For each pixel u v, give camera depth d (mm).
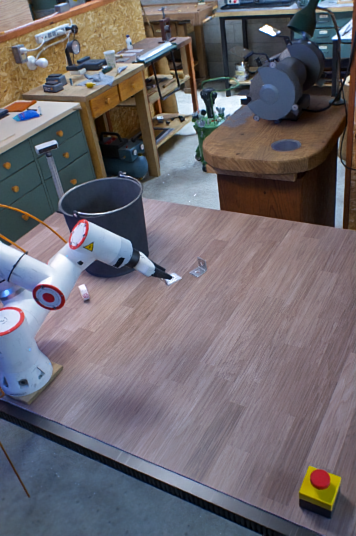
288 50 2477
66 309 1748
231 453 1220
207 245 1961
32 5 6168
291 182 2181
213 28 5921
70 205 1889
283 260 1822
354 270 1726
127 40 4249
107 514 1899
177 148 4636
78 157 3319
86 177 3408
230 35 5878
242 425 1280
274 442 1229
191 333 1574
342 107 2464
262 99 2268
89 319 1689
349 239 1877
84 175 3387
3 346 1349
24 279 1224
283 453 1202
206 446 1244
